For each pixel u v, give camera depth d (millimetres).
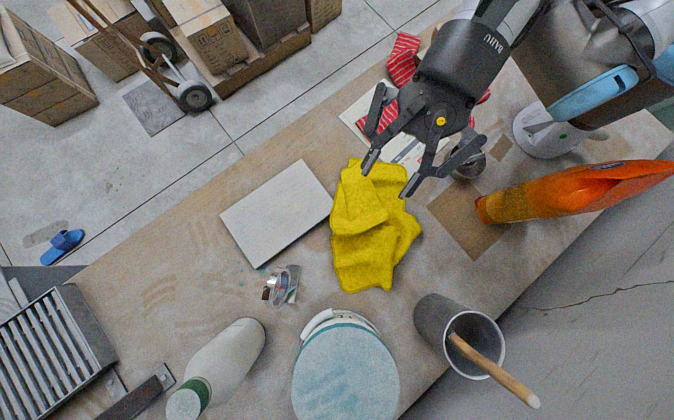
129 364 369
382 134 247
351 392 266
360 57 1496
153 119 1369
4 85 1082
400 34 494
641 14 182
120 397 356
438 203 433
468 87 194
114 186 1292
